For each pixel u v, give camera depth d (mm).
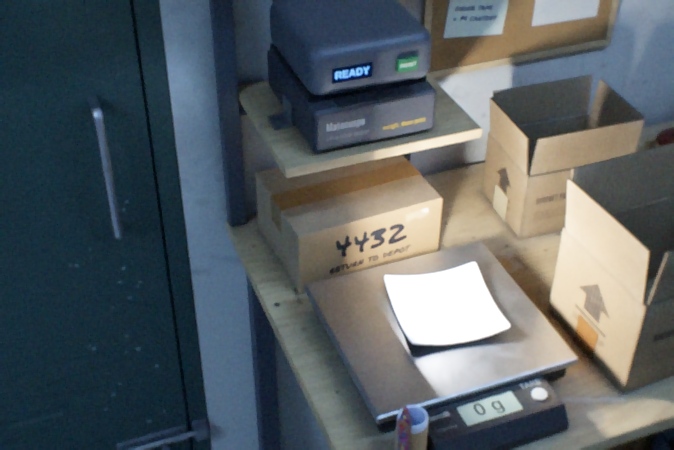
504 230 1688
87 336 1768
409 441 1212
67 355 1776
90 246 1657
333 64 1325
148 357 1853
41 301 1685
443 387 1311
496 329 1378
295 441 2166
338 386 1383
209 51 1531
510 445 1281
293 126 1461
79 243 1645
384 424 1293
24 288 1656
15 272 1631
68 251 1646
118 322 1776
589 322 1409
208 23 1503
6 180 1526
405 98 1390
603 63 1858
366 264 1572
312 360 1426
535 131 1736
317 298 1461
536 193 1612
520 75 1798
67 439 1898
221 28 1466
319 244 1503
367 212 1528
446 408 1296
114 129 1545
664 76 1940
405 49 1355
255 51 1562
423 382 1318
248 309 1881
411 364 1346
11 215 1565
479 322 1405
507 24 1708
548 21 1737
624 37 1840
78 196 1591
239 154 1611
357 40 1334
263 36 1552
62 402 1837
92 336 1772
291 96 1432
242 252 1636
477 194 1778
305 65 1336
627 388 1366
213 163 1656
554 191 1623
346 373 1404
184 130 1597
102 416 1897
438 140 1438
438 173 1835
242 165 1626
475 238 1669
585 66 1846
